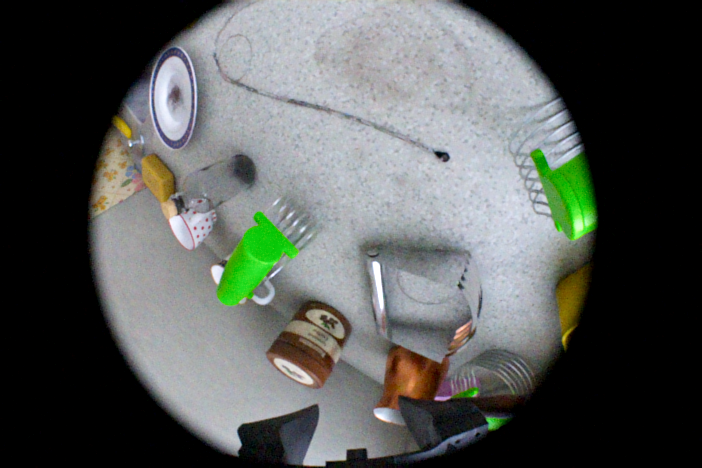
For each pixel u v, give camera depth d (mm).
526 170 125
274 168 215
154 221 324
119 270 241
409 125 148
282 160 207
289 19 134
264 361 294
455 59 111
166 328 244
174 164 293
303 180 208
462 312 205
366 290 244
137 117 304
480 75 110
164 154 295
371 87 145
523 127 113
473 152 138
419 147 153
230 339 289
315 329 253
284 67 160
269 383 276
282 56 155
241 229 286
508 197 140
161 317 248
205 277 326
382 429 294
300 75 159
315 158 192
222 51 169
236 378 257
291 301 319
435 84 126
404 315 240
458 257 171
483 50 100
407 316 239
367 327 277
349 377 340
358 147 172
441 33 105
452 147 143
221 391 233
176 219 279
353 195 195
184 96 210
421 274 165
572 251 128
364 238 212
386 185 178
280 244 156
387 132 155
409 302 228
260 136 204
